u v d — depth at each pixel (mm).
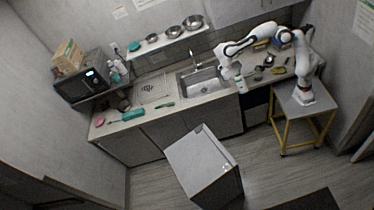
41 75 1654
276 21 1968
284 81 1778
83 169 1808
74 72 1702
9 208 1457
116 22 1762
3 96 1223
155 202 2255
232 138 2459
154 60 2127
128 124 1948
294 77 1767
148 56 2081
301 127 2237
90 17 1685
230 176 1490
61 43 1769
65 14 1622
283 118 2393
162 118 1891
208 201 1612
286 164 2039
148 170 2563
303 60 1329
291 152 2100
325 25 1466
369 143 1441
